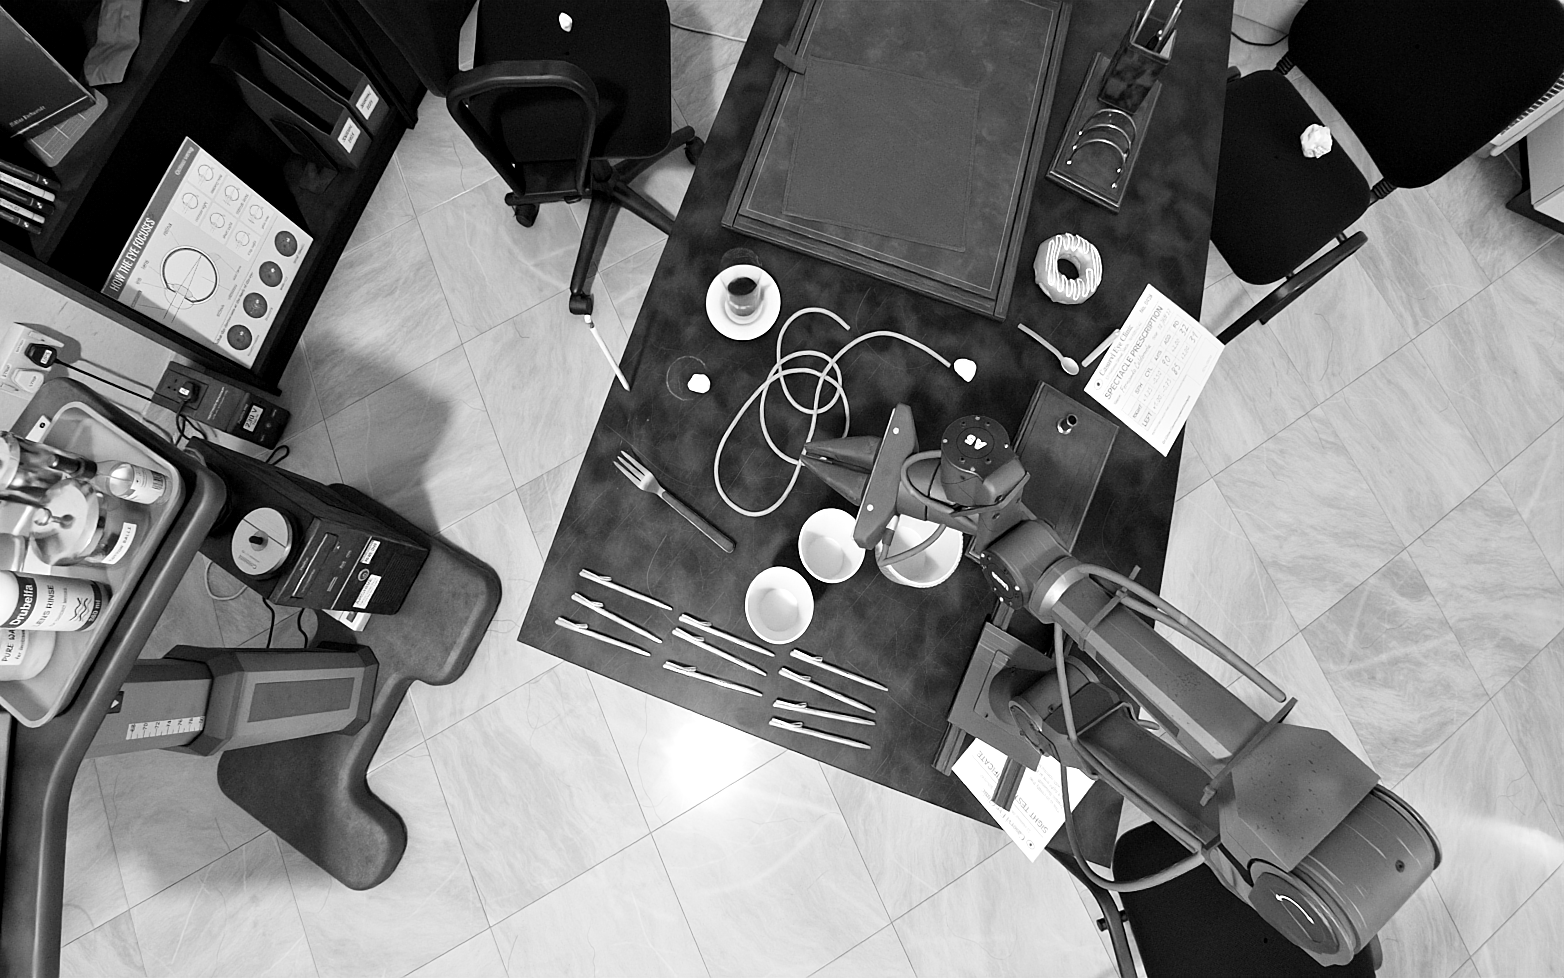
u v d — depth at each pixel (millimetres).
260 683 1068
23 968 612
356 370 1626
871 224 850
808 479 791
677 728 1440
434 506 1549
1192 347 832
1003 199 861
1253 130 1236
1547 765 1415
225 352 1458
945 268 837
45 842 643
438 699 1450
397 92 1679
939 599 760
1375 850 286
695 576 765
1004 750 697
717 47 1852
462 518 1543
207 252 1364
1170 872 390
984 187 865
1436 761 1421
